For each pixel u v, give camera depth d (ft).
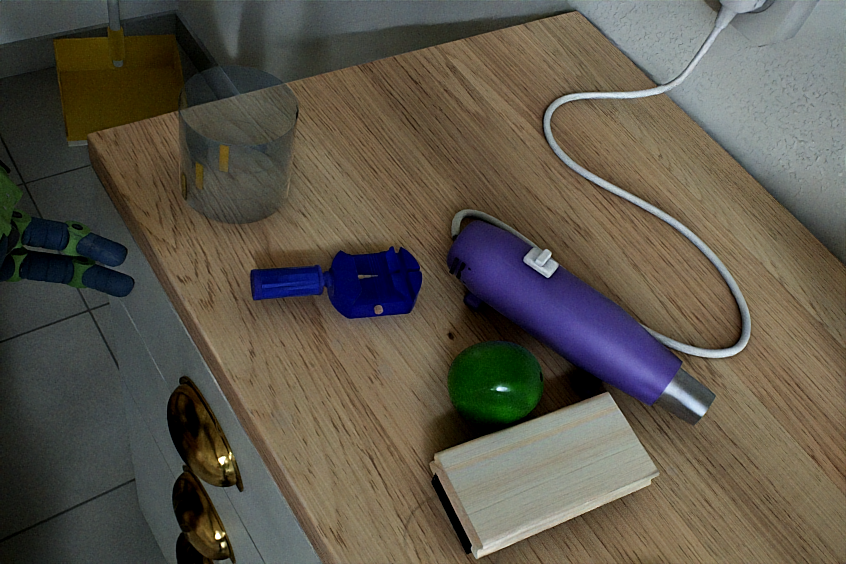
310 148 2.175
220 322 1.800
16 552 3.880
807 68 2.302
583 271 2.120
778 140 2.456
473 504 1.563
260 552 2.057
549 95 2.529
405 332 1.889
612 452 1.697
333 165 2.156
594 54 2.713
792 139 2.417
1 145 5.319
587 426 1.722
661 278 2.165
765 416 1.965
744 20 2.272
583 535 1.682
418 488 1.667
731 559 1.720
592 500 1.622
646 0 2.670
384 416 1.748
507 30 2.688
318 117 2.252
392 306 1.880
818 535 1.799
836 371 2.101
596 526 1.700
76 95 5.705
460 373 1.683
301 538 1.689
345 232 2.028
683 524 1.745
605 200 2.299
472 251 1.881
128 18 5.946
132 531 4.056
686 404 1.789
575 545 1.665
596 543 1.677
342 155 2.185
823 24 2.220
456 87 2.456
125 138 2.059
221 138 2.128
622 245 2.207
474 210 2.125
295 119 1.927
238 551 2.286
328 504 1.607
